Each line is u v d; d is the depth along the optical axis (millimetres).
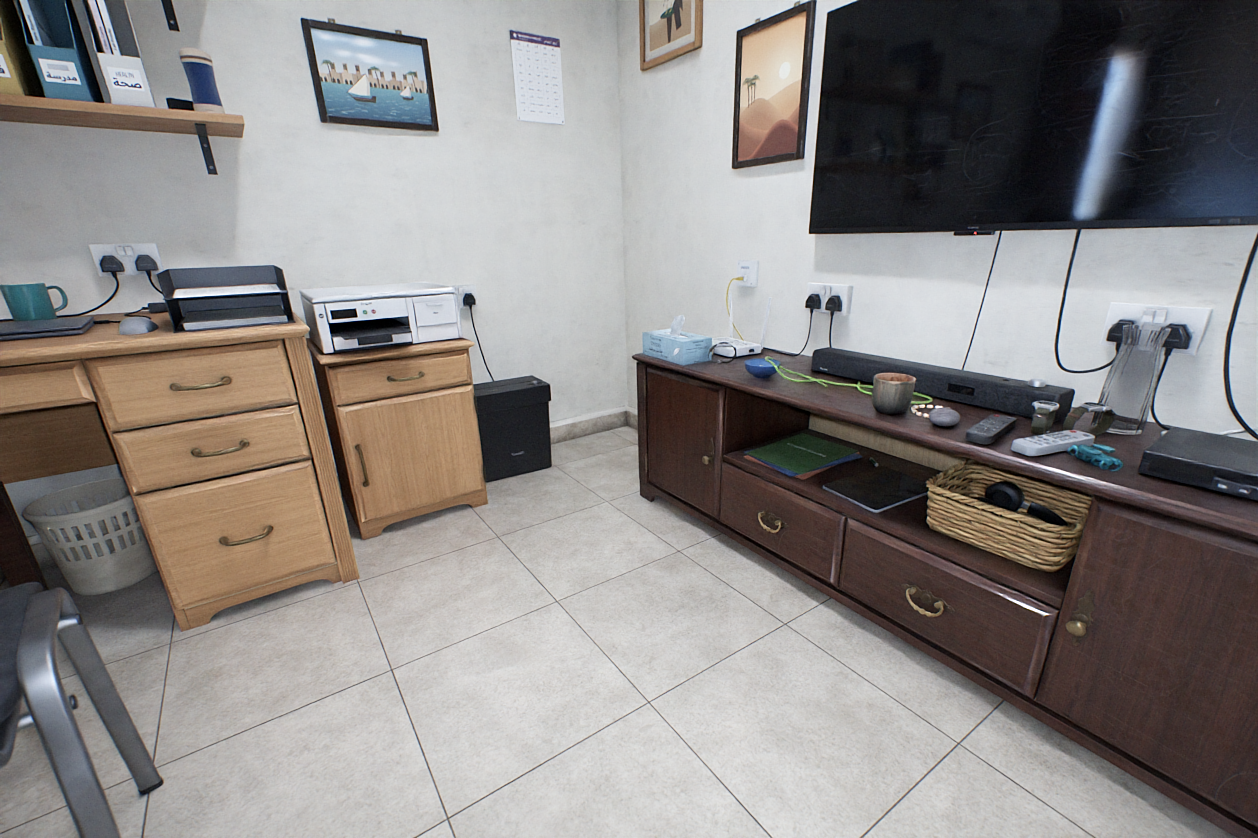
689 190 2183
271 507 1474
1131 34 1050
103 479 1795
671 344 1790
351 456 1764
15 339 1239
